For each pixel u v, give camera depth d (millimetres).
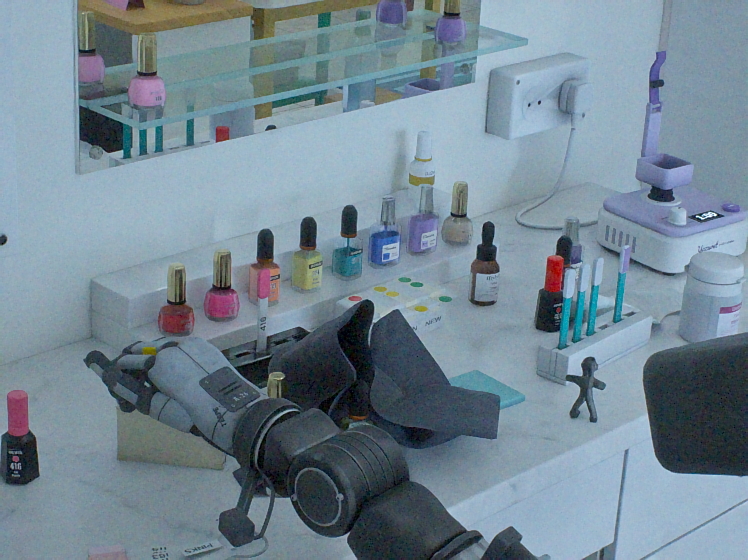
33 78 1599
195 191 1790
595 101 2244
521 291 1919
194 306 1750
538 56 2128
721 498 1858
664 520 1782
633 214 2000
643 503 1740
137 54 1614
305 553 1384
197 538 1397
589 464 1599
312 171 1906
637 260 2003
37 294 1684
